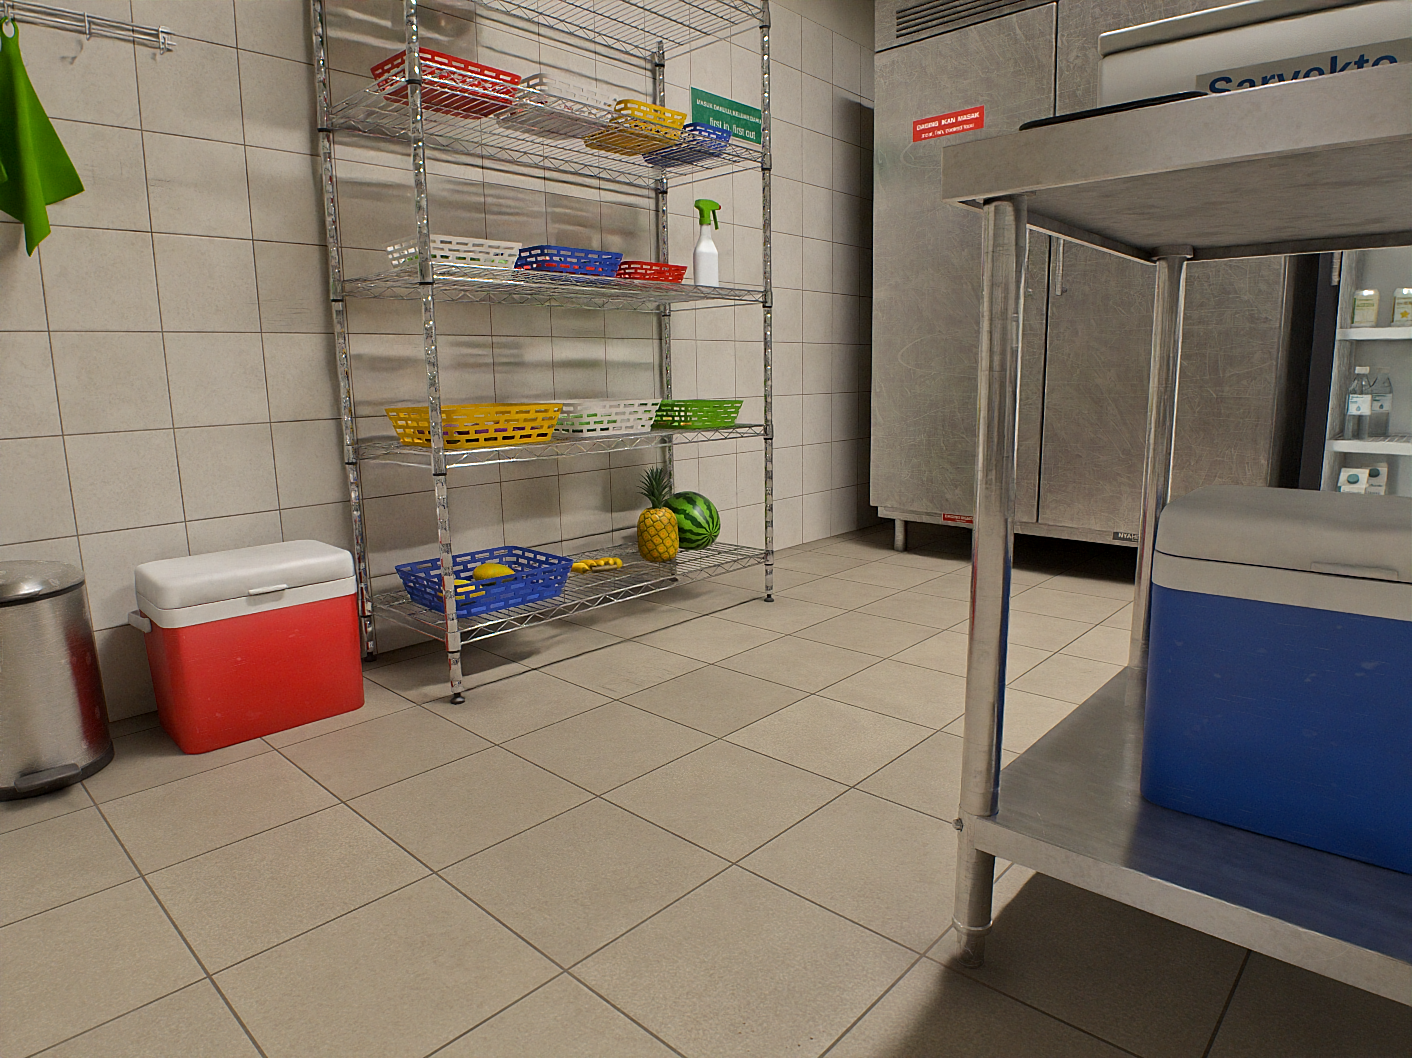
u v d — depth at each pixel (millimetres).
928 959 981
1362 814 794
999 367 830
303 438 1938
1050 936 1014
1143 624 1344
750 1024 887
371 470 2069
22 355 1529
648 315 2679
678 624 2351
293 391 1909
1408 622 746
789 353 3227
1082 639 2146
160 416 1715
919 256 2911
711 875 1163
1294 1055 811
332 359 1966
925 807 1333
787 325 3199
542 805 1363
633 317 2634
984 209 820
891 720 1674
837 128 3291
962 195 801
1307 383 2706
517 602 1964
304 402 1930
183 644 1512
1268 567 821
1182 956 967
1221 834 865
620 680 1925
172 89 1655
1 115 1446
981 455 857
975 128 2705
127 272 1640
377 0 1935
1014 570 2905
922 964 973
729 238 2912
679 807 1351
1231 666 853
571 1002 923
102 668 1686
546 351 2410
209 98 1707
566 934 1040
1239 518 831
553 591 2083
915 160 2865
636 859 1205
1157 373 1275
